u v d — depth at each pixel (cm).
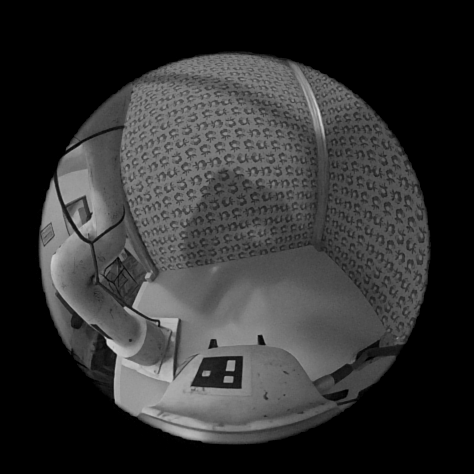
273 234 41.7
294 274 34.9
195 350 19.8
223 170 29.3
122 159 20.3
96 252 9.1
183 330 24.0
